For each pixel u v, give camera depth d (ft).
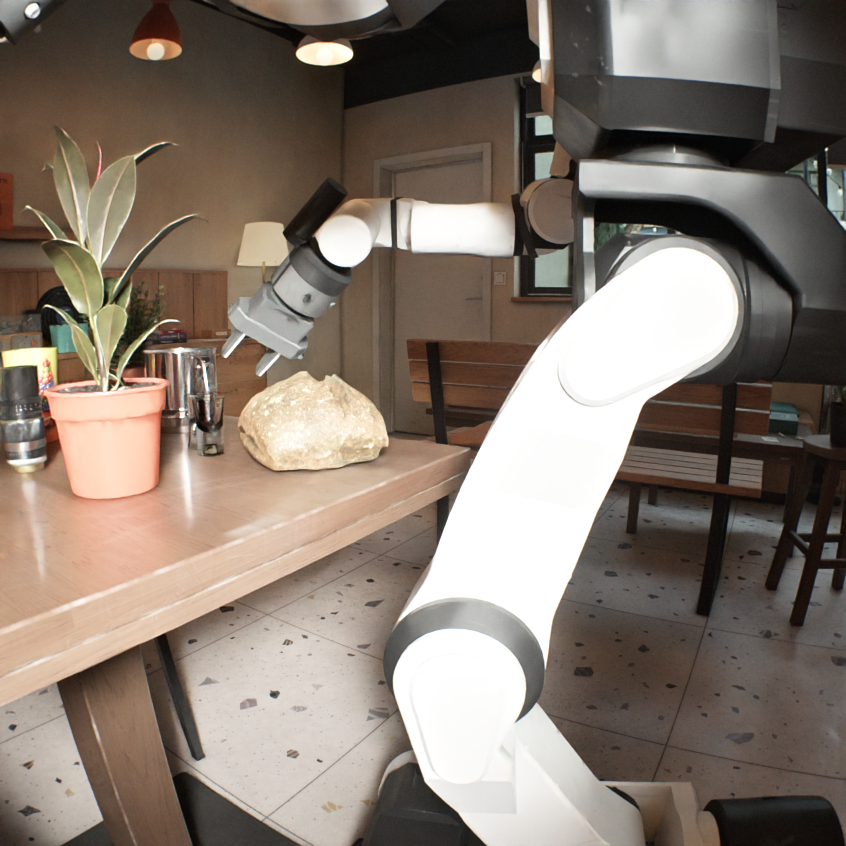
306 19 0.967
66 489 1.669
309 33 1.057
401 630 1.630
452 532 1.598
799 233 1.257
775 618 5.422
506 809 1.719
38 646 0.903
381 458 2.153
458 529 1.594
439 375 6.668
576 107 1.297
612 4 1.110
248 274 12.339
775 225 1.266
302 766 3.622
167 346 9.191
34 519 1.388
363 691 4.555
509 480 1.525
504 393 6.417
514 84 11.781
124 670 2.076
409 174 14.039
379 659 5.046
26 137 7.677
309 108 13.125
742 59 1.096
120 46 8.715
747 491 5.210
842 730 3.553
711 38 1.093
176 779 3.275
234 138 11.419
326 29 1.016
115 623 1.053
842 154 8.695
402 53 13.002
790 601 5.748
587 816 1.742
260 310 2.542
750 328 1.344
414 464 2.070
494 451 1.484
